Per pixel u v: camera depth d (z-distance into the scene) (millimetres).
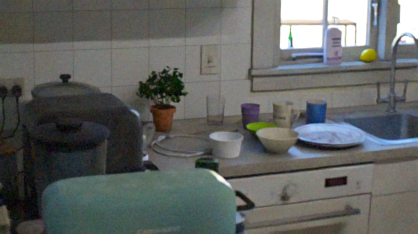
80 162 1689
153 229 1078
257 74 2918
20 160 2333
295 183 2384
